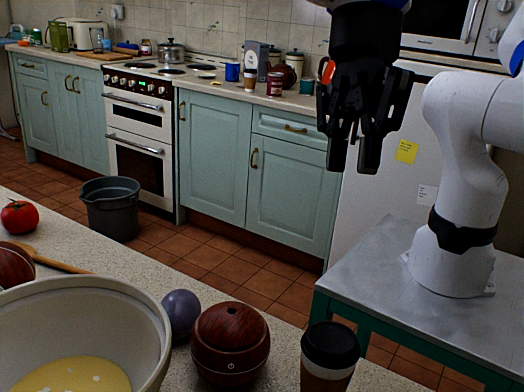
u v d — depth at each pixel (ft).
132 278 2.307
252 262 7.784
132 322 1.691
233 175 7.576
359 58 1.453
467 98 2.226
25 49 9.296
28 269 1.962
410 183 5.798
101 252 2.503
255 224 7.673
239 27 8.588
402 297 2.535
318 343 1.497
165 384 1.707
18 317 1.607
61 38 8.939
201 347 1.608
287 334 2.021
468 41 4.789
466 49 4.936
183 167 8.127
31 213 2.576
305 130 6.483
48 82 9.446
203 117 7.457
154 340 1.589
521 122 2.063
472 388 5.537
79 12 10.834
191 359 1.836
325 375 1.481
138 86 7.899
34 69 9.596
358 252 2.954
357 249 2.989
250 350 1.600
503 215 7.219
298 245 7.330
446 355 2.252
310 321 2.725
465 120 2.255
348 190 6.329
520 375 2.048
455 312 2.444
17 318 1.604
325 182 6.629
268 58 7.550
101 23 9.501
